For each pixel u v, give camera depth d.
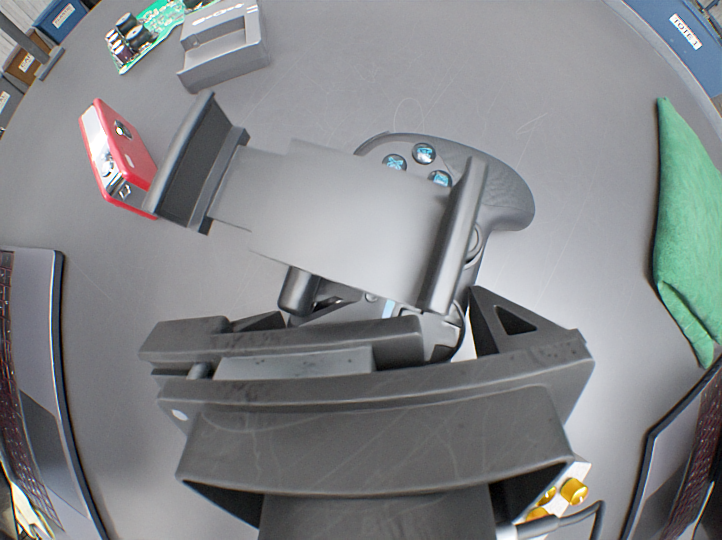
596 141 0.191
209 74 0.170
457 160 0.132
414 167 0.130
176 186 0.057
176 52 0.186
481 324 0.112
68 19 0.770
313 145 0.070
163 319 0.173
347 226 0.069
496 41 0.194
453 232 0.052
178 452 0.167
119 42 0.163
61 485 0.138
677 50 0.247
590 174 0.188
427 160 0.129
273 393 0.061
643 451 0.176
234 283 0.176
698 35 0.156
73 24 0.861
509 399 0.054
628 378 0.180
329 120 0.184
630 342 0.181
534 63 0.194
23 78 0.737
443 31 0.193
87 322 0.170
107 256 0.174
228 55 0.160
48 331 0.150
